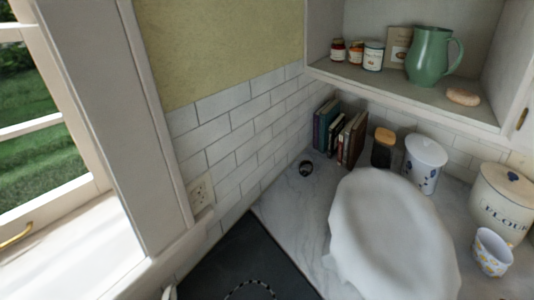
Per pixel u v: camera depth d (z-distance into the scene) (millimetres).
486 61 630
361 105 1006
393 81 630
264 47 567
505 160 674
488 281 500
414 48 582
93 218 463
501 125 416
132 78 313
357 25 909
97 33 270
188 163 439
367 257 436
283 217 626
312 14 711
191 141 434
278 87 659
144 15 321
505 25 534
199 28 400
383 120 945
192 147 439
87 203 495
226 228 583
